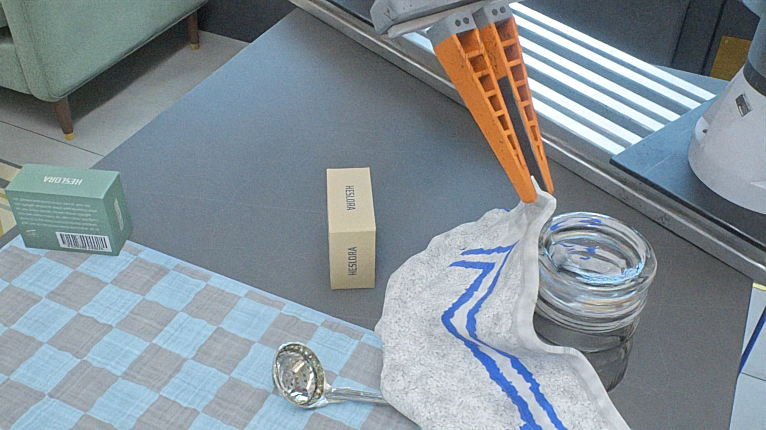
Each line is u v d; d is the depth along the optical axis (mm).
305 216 657
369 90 811
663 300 590
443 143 741
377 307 579
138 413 504
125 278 596
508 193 685
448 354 509
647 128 696
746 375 1548
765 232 581
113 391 516
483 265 538
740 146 591
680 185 622
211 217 653
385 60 860
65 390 516
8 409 501
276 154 723
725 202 607
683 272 614
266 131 751
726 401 521
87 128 2154
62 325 559
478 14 512
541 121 713
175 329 558
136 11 2110
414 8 475
